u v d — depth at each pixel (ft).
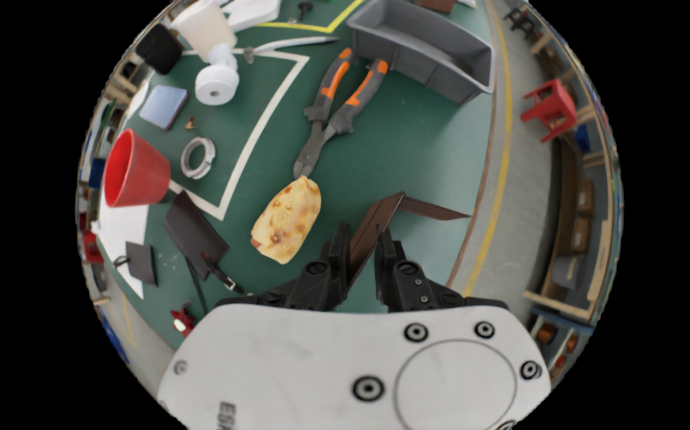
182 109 0.733
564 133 3.139
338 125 0.682
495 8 4.059
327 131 0.709
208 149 0.687
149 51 0.429
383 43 0.629
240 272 0.701
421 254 0.729
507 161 3.365
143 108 0.689
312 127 0.700
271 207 0.630
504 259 3.236
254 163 0.729
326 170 0.736
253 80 0.752
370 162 0.743
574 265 2.148
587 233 2.430
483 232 3.251
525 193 3.344
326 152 0.740
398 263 0.265
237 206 0.716
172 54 0.665
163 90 0.700
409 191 0.741
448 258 0.731
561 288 2.839
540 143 3.464
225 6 0.778
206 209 0.709
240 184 0.722
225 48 0.591
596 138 2.235
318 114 0.682
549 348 2.408
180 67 0.750
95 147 2.950
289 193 0.630
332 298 0.269
